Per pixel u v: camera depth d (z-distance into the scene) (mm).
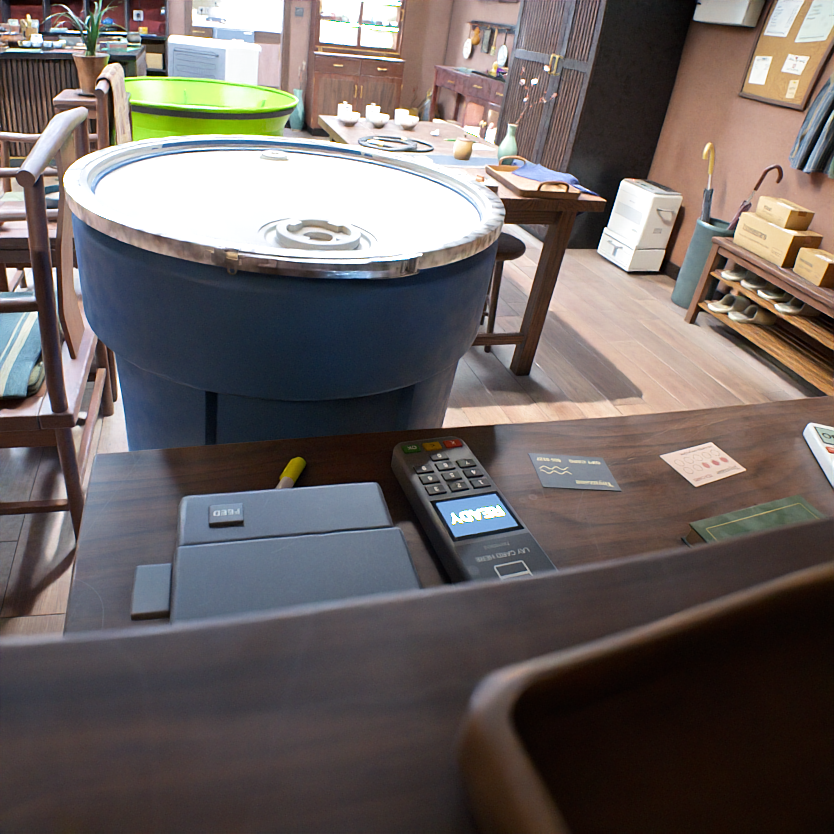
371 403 773
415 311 683
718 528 558
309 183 930
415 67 6647
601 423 737
